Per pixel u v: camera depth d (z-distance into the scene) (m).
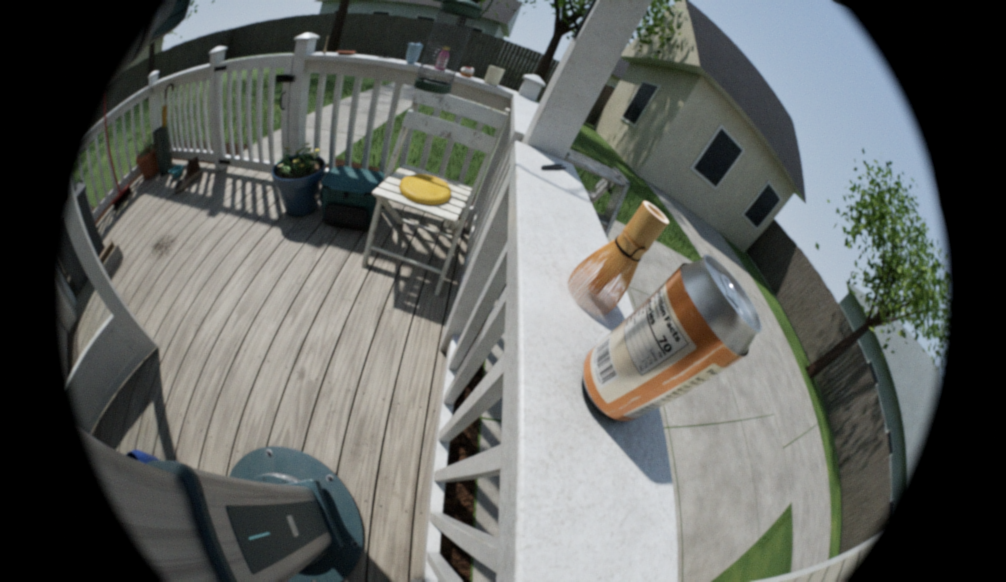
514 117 0.703
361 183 1.274
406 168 1.209
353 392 0.909
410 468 0.816
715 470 1.210
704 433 1.390
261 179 1.372
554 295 0.246
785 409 2.087
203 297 0.779
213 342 0.714
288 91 0.971
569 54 0.385
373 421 0.874
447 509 0.761
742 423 1.597
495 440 1.001
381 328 1.129
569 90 0.436
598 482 0.146
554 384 0.186
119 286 0.406
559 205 0.377
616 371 0.156
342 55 0.886
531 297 0.233
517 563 0.100
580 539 0.116
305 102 1.096
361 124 2.387
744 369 2.144
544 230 0.314
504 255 0.571
